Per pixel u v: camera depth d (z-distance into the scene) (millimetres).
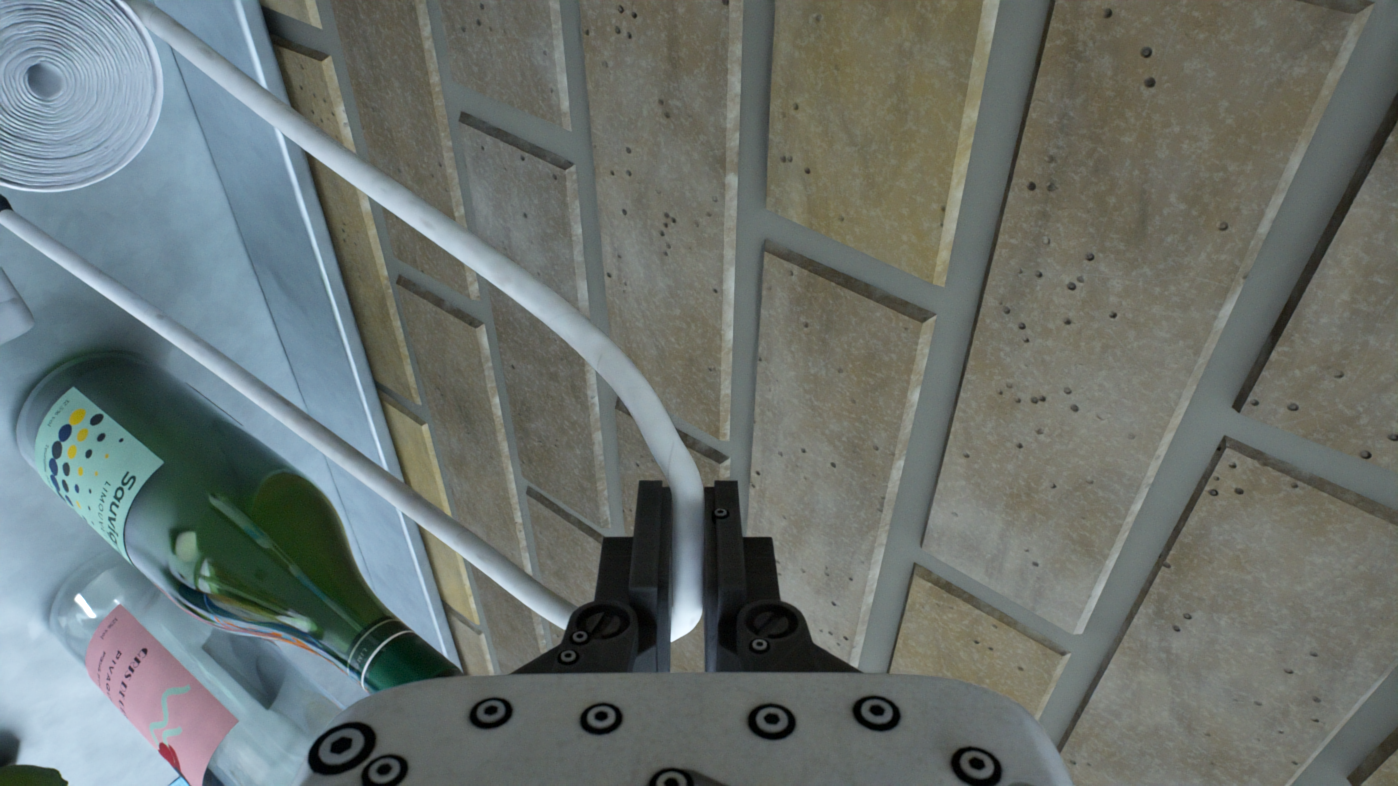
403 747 119
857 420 333
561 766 116
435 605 709
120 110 276
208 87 468
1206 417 254
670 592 193
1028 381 280
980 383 291
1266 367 232
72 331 490
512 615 651
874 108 262
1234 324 236
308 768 118
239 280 555
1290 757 294
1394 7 183
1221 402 249
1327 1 187
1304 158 206
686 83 298
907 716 126
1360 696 267
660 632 174
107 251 487
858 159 274
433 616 714
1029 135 239
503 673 738
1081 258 248
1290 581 261
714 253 333
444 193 419
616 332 393
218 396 576
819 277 308
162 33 267
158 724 489
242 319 568
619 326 390
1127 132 224
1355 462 235
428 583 691
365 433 590
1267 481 250
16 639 536
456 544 260
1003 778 117
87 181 277
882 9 244
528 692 128
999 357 282
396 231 466
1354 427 227
